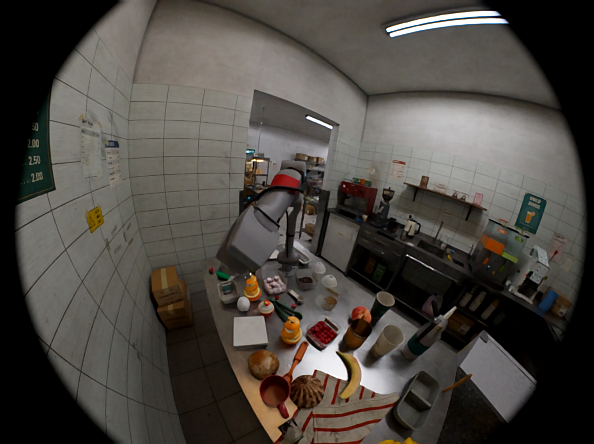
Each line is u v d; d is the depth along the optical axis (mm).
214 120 1031
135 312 578
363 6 485
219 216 1403
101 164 397
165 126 807
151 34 363
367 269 2078
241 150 1294
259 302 637
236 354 395
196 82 792
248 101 1124
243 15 643
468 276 941
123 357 305
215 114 1013
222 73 871
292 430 187
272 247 258
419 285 1825
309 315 610
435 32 459
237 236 216
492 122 795
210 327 1149
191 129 948
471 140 1065
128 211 746
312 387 286
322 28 817
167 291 921
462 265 1170
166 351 775
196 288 1476
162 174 935
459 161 1247
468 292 990
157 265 1117
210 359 874
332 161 2117
